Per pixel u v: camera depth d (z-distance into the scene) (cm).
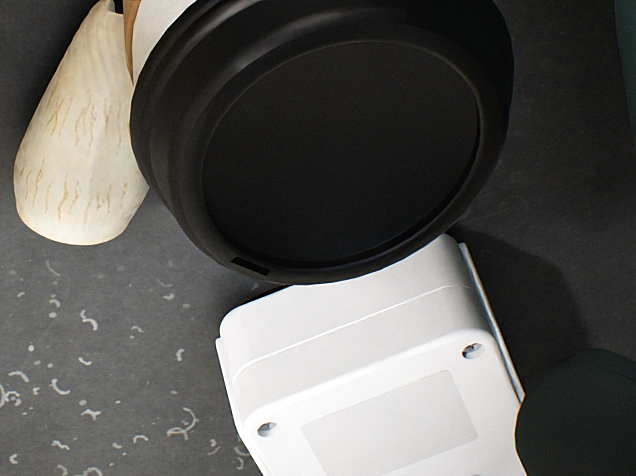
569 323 50.5
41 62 41.3
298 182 30.1
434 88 29.2
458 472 47.4
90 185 40.3
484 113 29.5
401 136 29.8
